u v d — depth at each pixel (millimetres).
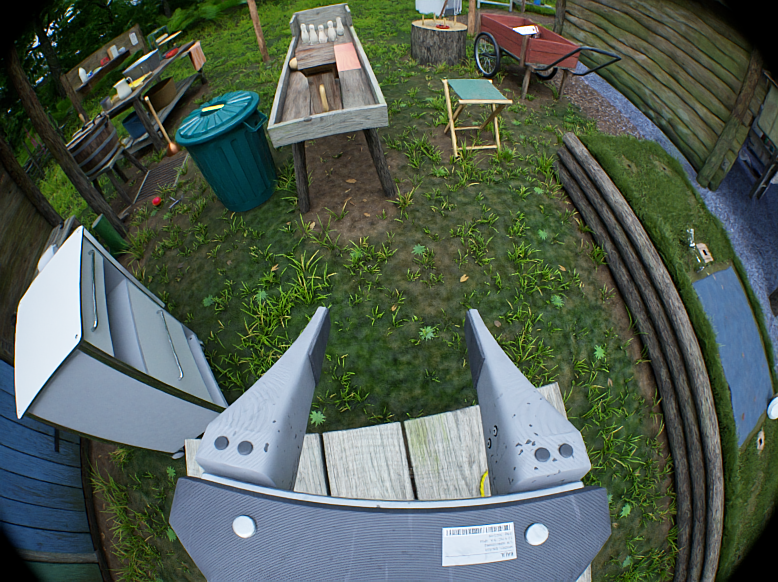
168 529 924
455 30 2264
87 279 591
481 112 2153
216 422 79
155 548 858
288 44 3549
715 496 511
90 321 531
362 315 1400
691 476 712
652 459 932
